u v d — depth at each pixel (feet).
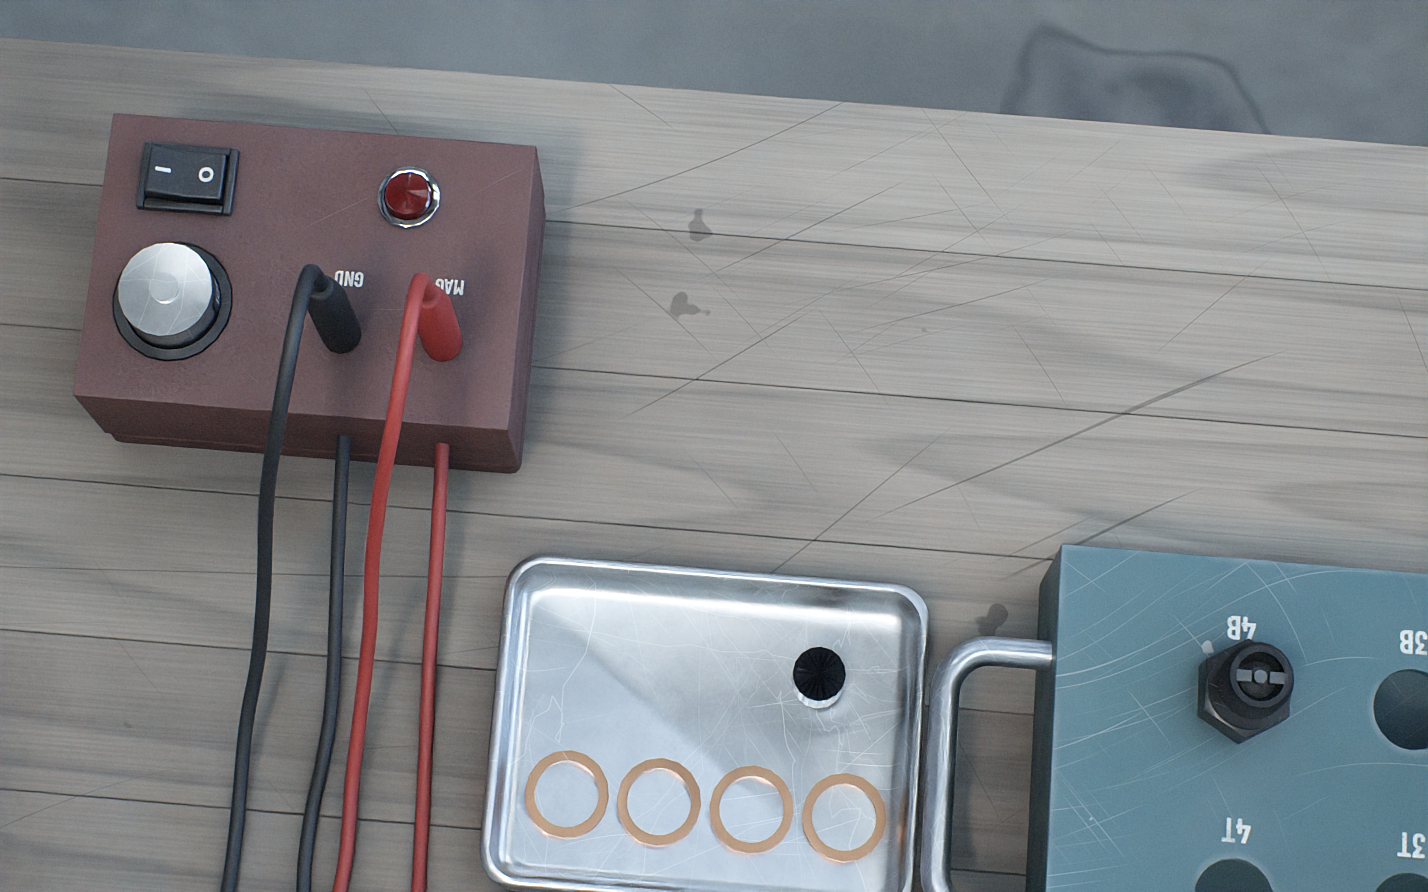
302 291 2.113
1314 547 2.449
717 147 2.549
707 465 2.470
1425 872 2.215
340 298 2.216
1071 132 2.552
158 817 2.389
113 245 2.353
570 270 2.519
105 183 2.368
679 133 2.553
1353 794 2.232
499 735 2.355
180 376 2.322
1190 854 2.219
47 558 2.449
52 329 2.505
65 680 2.421
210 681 2.420
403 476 2.468
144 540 2.453
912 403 2.485
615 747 2.391
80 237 2.528
